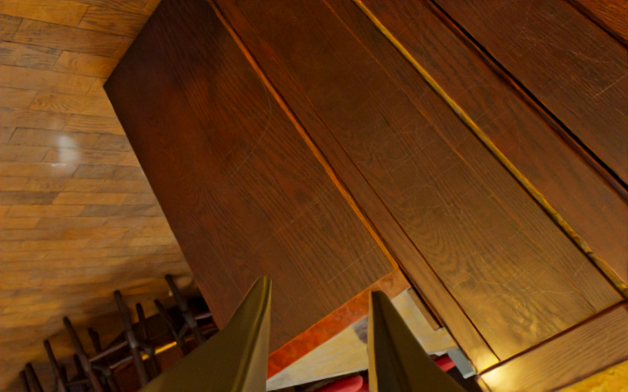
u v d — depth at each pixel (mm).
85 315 3090
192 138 1445
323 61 1137
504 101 879
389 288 1025
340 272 1105
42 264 2511
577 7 834
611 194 772
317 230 1151
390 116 1022
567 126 824
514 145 864
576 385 796
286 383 1305
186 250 1433
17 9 1456
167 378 106
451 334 925
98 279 2801
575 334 785
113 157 2070
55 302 2848
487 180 892
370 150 1047
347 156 1079
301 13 1185
